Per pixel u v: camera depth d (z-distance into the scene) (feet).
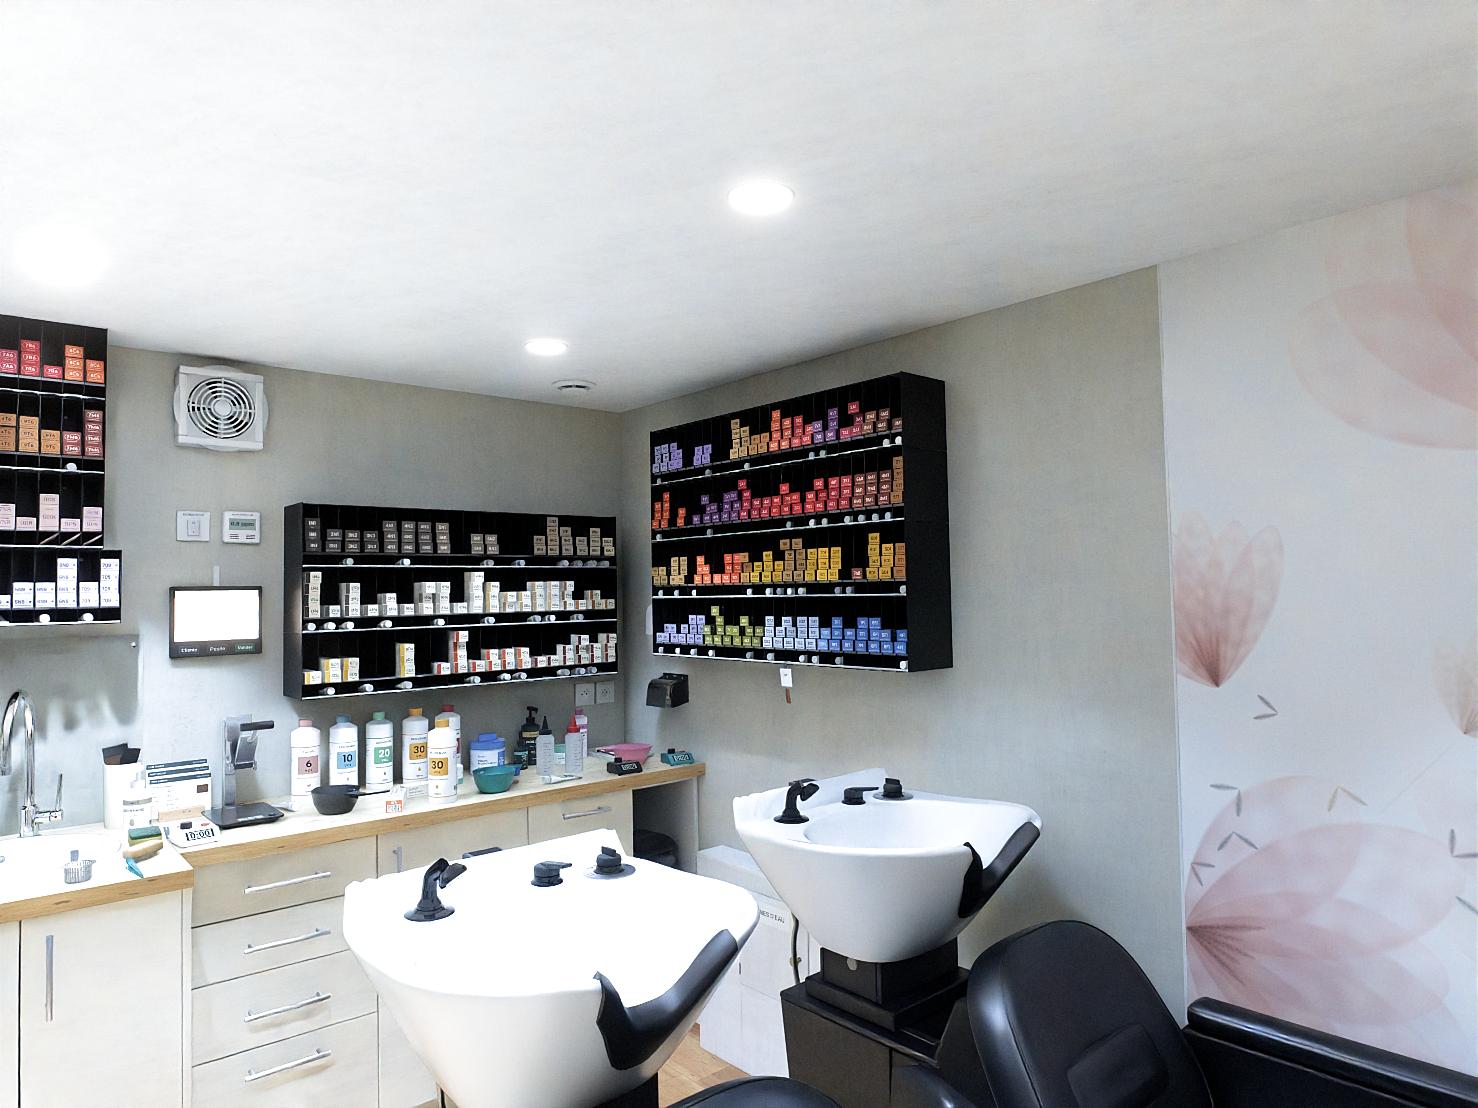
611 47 3.895
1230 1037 5.750
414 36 3.786
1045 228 5.964
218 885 7.255
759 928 9.184
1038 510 7.352
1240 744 6.175
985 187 5.335
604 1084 4.361
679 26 3.757
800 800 7.176
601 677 11.492
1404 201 5.518
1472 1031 5.192
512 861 5.497
